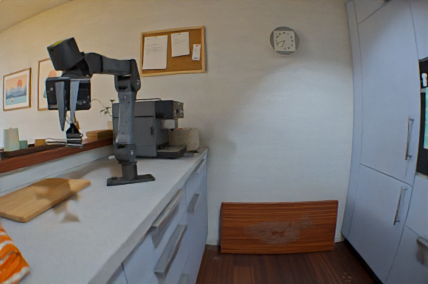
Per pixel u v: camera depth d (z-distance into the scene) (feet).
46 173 2.633
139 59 5.607
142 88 5.684
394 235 3.064
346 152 5.181
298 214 5.260
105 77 5.790
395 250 2.937
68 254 1.033
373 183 4.040
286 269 4.590
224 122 5.512
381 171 3.765
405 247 2.679
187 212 3.350
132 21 5.511
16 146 2.204
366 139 4.412
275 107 5.309
